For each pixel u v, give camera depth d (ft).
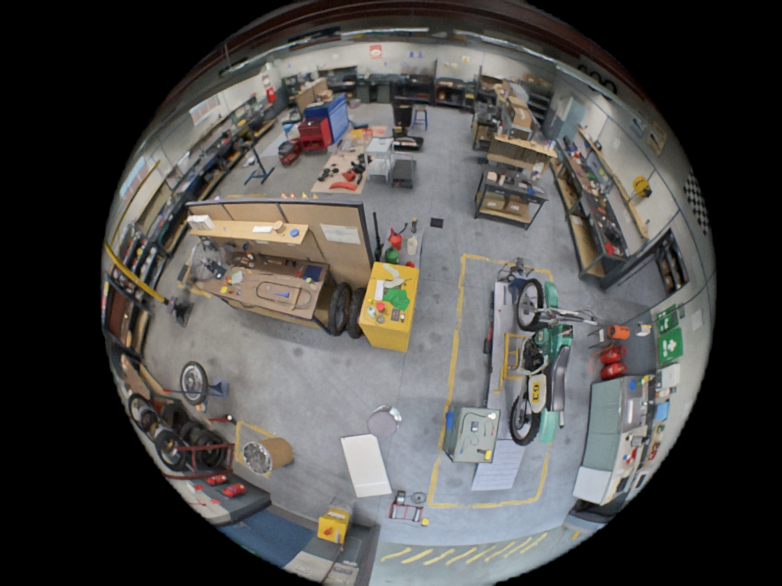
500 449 7.809
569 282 11.963
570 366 9.817
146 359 8.592
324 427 8.596
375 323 7.206
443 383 9.635
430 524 6.591
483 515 6.699
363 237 7.094
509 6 2.276
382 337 8.406
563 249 13.019
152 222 10.120
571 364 9.860
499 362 9.400
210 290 8.232
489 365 9.158
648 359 6.714
